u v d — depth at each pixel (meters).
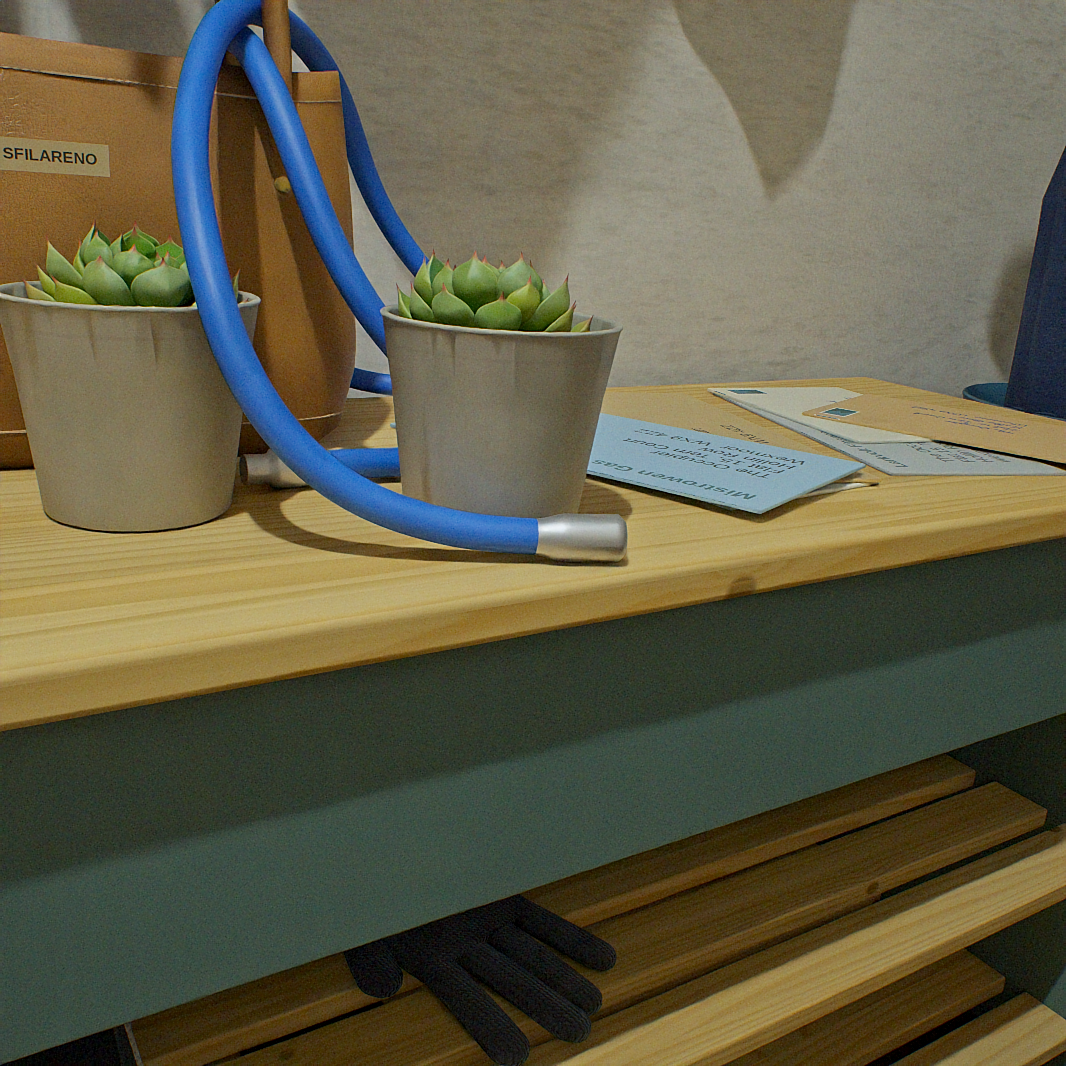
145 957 0.334
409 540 0.392
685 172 0.768
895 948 0.601
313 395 0.494
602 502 0.459
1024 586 0.541
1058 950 0.763
